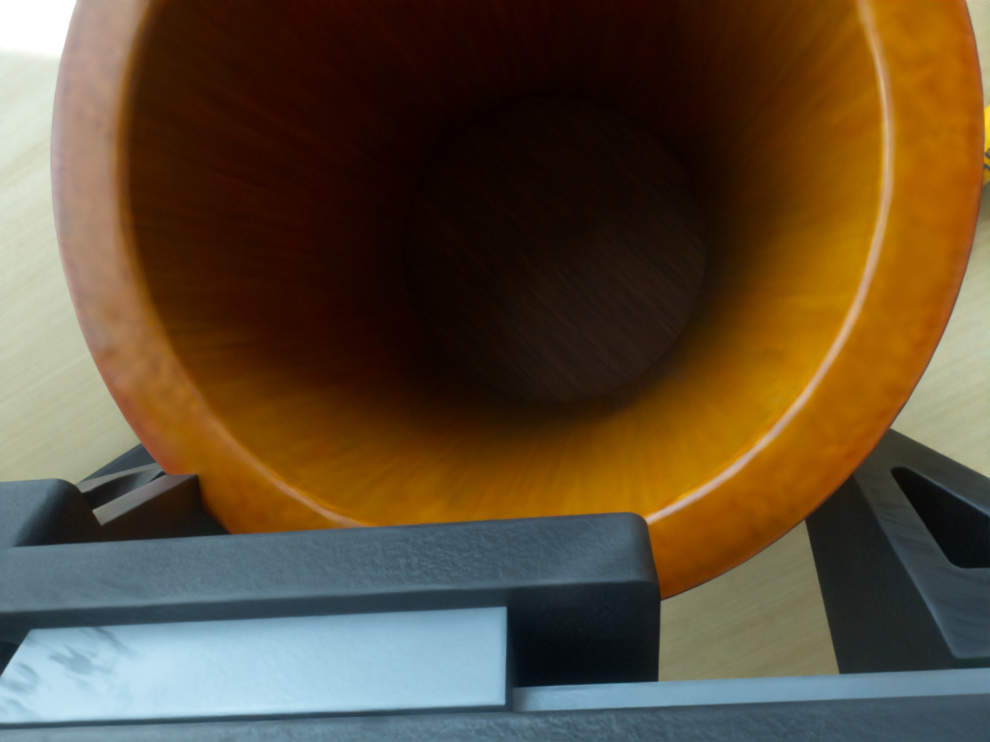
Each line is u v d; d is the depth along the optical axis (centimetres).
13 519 6.8
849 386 8.4
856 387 8.4
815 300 9.9
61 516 7.0
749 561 23.7
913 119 8.1
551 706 5.5
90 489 9.3
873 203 8.4
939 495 9.3
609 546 5.7
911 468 9.6
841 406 8.5
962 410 22.4
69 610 5.8
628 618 5.7
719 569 8.8
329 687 5.3
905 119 8.1
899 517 8.9
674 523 8.9
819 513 10.9
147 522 8.4
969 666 7.3
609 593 5.5
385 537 6.1
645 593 5.5
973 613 7.6
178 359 9.7
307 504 9.5
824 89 9.8
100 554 6.3
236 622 5.8
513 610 5.7
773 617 23.7
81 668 5.6
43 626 5.9
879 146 8.3
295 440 10.8
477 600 5.6
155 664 5.6
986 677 5.4
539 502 11.2
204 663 5.5
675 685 5.6
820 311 9.5
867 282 8.3
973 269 22.0
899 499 9.1
